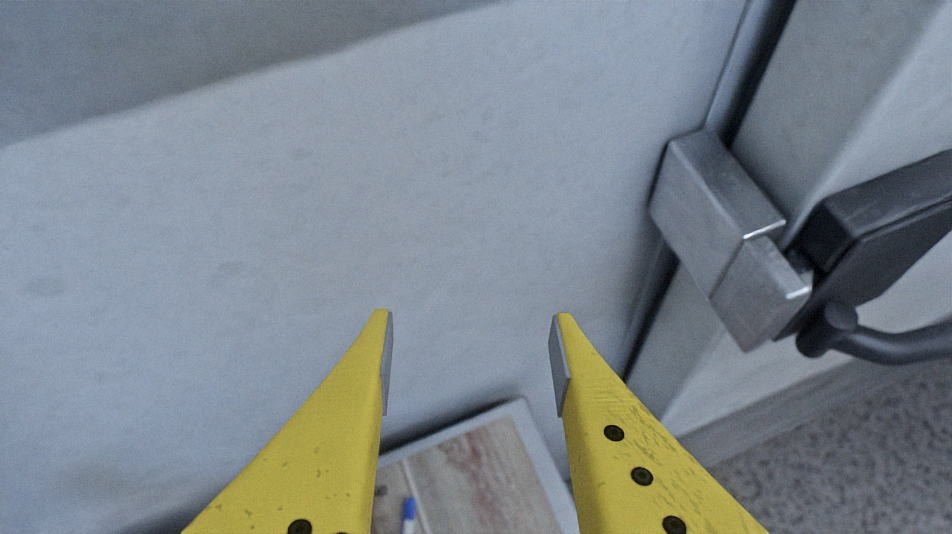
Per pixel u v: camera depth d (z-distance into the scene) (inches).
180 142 10.46
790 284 13.58
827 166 13.07
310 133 11.39
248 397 18.66
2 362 13.16
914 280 24.77
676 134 16.12
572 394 5.91
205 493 23.48
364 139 12.03
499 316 20.90
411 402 24.13
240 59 9.66
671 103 14.95
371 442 5.31
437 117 12.31
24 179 9.89
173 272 12.97
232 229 12.62
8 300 11.82
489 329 21.44
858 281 15.68
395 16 10.11
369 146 12.23
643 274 22.79
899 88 11.14
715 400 28.99
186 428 18.72
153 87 9.47
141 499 21.64
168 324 14.31
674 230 17.21
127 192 10.87
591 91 13.47
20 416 14.97
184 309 14.10
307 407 5.47
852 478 51.74
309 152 11.75
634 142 15.68
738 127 15.80
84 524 21.48
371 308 17.25
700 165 15.40
